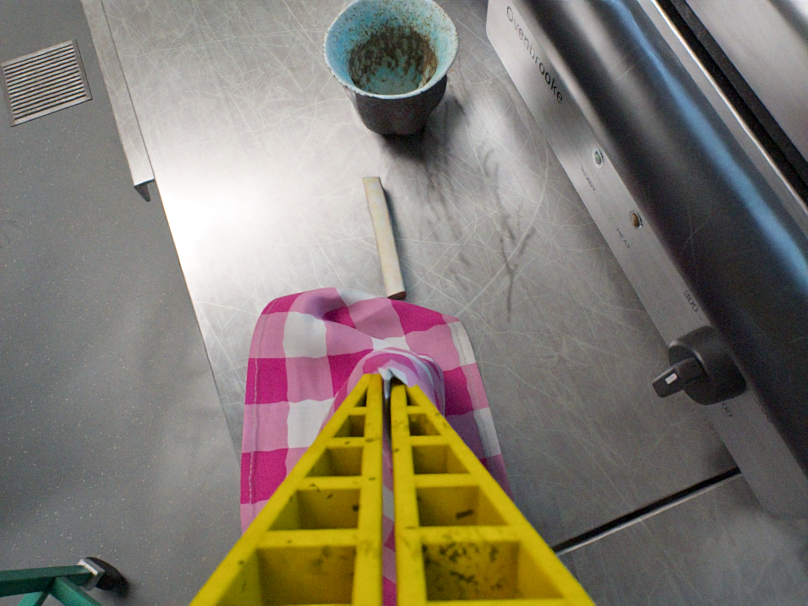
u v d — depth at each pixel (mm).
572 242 361
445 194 376
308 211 378
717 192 149
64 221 1429
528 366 337
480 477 97
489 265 359
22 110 1540
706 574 298
